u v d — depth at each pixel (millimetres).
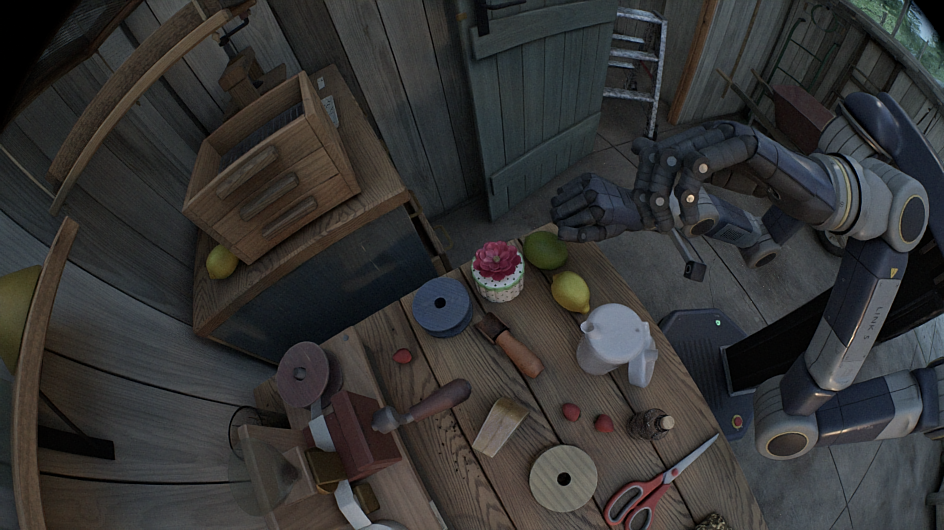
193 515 241
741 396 874
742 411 858
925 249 164
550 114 1104
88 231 177
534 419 422
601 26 816
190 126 481
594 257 492
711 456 376
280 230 348
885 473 781
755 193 170
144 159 306
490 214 1398
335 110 483
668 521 356
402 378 457
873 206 99
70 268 144
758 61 1184
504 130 1022
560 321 463
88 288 178
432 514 327
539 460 370
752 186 166
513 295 472
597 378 432
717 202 382
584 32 808
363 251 465
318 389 340
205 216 270
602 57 977
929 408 114
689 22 1081
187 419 311
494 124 967
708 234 409
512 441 415
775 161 116
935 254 142
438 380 451
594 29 815
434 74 852
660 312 1254
